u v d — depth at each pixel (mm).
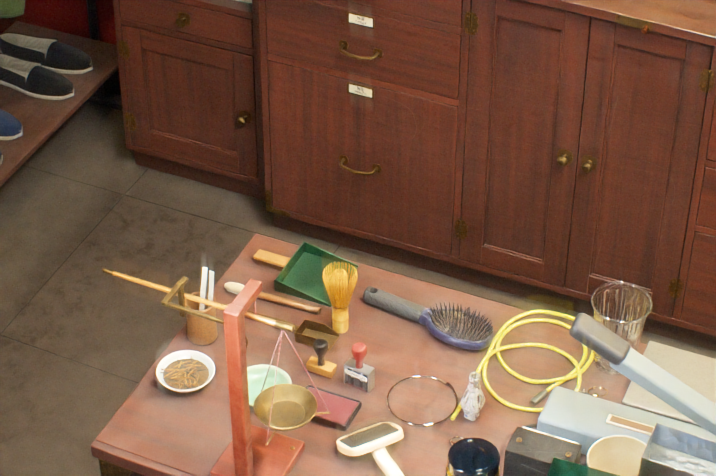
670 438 2162
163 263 4065
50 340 3836
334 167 3944
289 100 3883
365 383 2471
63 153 4429
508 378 2508
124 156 4419
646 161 3569
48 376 3739
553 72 3538
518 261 3875
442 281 4018
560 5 3411
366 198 3959
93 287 3990
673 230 3635
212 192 4295
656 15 3359
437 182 3839
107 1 4470
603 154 3602
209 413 2444
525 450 2208
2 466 3510
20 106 4222
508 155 3718
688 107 3436
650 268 3732
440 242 3941
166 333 3862
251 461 2302
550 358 2543
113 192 4292
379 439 2354
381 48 3684
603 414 2374
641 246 3707
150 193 4290
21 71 4332
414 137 3791
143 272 4037
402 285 2680
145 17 4037
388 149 3844
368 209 3976
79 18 4549
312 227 4130
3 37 4403
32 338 3841
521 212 3796
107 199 4268
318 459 2372
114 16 4078
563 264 3823
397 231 3978
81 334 3855
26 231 4161
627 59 3441
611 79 3481
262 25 3786
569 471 2114
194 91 4121
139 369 3763
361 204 3976
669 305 3761
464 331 2557
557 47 3497
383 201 3942
